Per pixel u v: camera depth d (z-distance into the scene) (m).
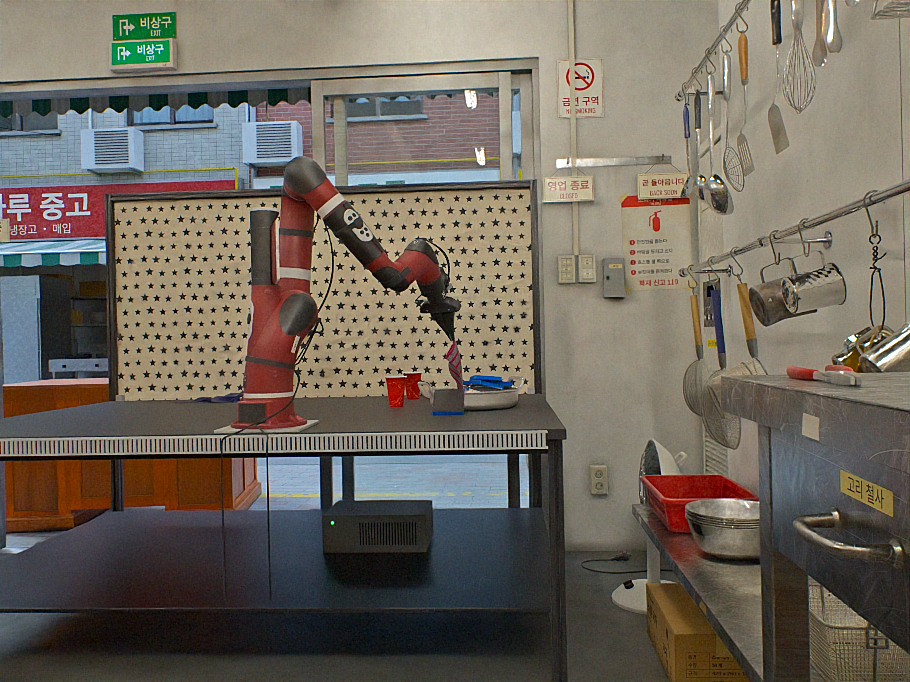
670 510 2.085
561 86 3.359
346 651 2.326
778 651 0.791
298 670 2.198
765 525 0.809
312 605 2.072
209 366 3.344
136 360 3.363
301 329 2.104
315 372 3.317
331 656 2.291
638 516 2.350
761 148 2.096
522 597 2.099
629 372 3.348
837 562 0.630
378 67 3.438
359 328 3.305
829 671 1.170
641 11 3.341
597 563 3.174
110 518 3.185
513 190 3.266
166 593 2.200
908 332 1.080
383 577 2.305
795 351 1.879
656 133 3.338
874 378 0.746
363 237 2.197
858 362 1.198
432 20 3.402
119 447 2.001
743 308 1.868
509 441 1.942
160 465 4.009
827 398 0.571
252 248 2.110
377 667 2.206
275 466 5.882
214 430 2.030
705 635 1.993
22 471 3.949
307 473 5.532
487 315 3.273
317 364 3.316
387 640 2.404
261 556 2.563
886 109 1.405
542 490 3.393
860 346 1.177
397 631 2.477
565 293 3.365
